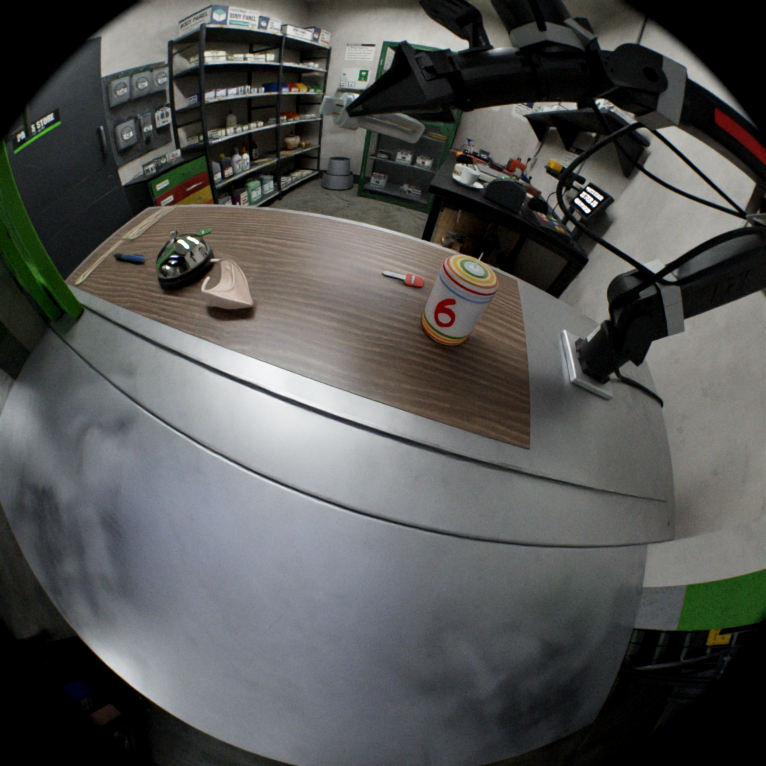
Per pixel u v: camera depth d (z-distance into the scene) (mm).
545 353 277
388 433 192
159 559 110
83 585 61
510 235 1891
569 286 919
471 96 105
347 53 1189
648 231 428
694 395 275
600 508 185
